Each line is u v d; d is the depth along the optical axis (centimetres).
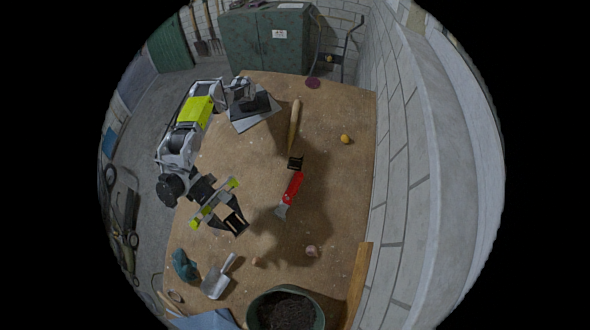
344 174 68.5
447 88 31.6
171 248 56.7
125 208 118.5
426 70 33.2
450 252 19.5
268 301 44.8
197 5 112.8
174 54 181.7
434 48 38.0
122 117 166.6
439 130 26.7
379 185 60.0
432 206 23.8
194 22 143.8
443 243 20.1
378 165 65.4
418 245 28.6
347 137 70.0
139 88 213.8
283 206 62.7
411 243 31.4
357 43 160.1
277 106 77.9
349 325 41.9
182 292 50.6
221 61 216.2
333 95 81.9
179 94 196.5
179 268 48.6
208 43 183.9
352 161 70.4
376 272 42.9
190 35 165.6
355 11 122.7
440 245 20.0
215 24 153.9
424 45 39.3
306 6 116.4
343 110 78.8
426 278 19.1
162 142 33.3
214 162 69.5
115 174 151.0
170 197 31.7
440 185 23.2
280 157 70.5
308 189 66.4
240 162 69.6
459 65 24.4
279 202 64.6
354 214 63.4
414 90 41.1
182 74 212.4
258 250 58.7
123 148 169.6
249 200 64.6
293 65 169.1
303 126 75.4
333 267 57.0
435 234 21.1
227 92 47.4
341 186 66.9
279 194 65.6
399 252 35.0
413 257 28.9
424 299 17.3
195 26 147.3
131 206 128.3
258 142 72.6
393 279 33.0
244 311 50.4
